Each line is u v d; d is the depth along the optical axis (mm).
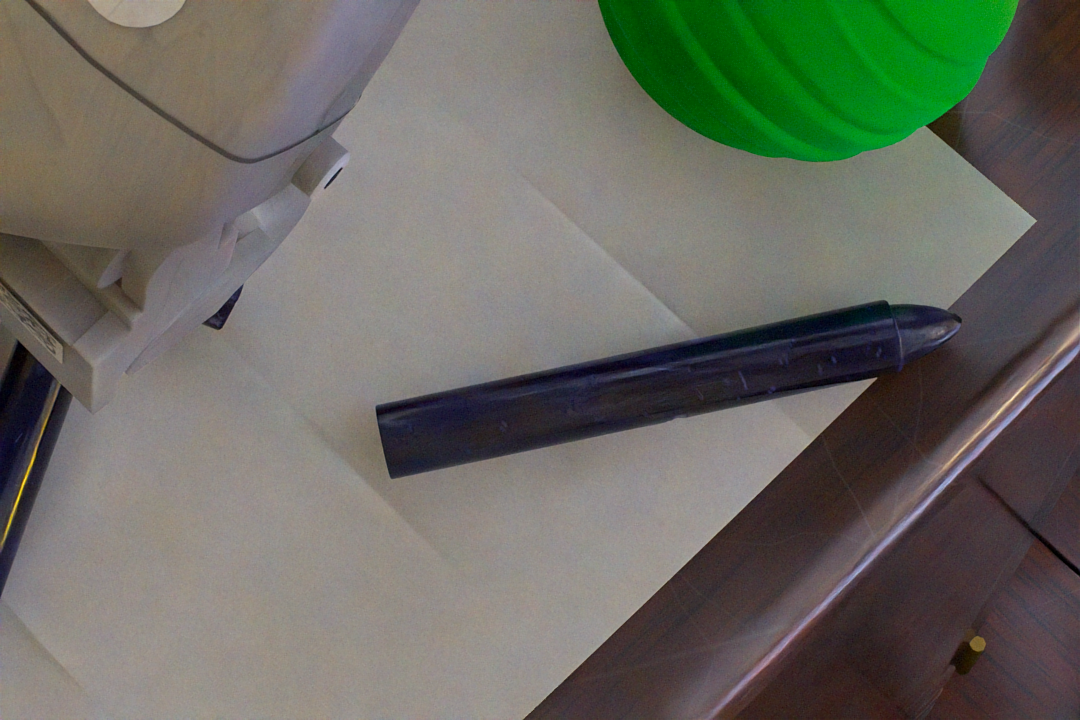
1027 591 1127
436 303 349
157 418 344
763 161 356
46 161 195
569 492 337
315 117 203
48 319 232
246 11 186
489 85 363
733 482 337
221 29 187
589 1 368
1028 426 528
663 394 331
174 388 346
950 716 1105
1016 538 731
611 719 325
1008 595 1127
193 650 330
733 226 352
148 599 333
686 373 331
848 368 333
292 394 345
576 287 349
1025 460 578
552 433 332
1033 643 1117
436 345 347
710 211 353
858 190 354
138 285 218
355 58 199
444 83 363
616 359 334
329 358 347
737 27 308
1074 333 346
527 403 330
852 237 351
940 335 335
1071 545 1135
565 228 353
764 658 330
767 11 305
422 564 334
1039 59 362
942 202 353
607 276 350
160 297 229
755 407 341
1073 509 1142
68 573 335
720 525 335
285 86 191
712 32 311
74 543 337
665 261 350
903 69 312
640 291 349
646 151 358
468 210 355
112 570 335
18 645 331
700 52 314
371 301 350
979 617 880
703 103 322
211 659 330
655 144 358
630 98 361
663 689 326
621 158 357
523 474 339
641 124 359
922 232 351
